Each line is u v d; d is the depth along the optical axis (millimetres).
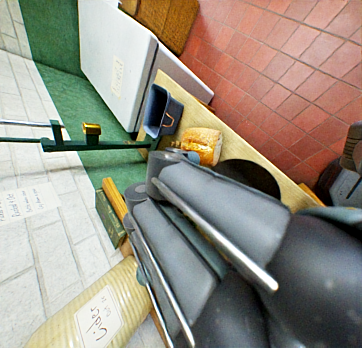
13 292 281
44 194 431
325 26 684
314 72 746
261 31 857
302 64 769
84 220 443
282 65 827
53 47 968
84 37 905
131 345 318
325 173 753
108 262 402
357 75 654
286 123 879
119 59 676
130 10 859
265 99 926
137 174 734
